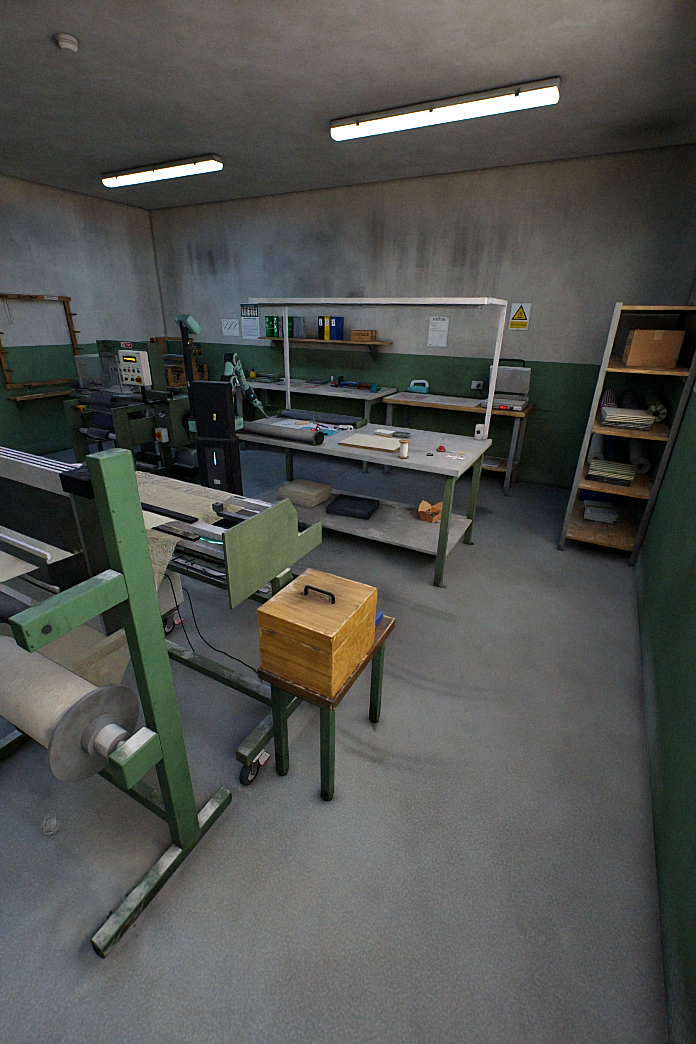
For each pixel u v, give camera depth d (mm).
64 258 5543
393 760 1894
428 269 4904
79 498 1093
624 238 4043
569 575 3301
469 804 1728
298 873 1504
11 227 5010
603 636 2667
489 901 1441
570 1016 1206
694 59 2485
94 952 1308
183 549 2278
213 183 5021
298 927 1371
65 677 1415
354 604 1529
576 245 4223
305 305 3273
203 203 5918
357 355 5642
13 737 1904
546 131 3467
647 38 2310
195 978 1261
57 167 4572
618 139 3591
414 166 4326
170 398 4312
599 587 3159
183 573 2056
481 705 2173
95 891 1446
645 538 3274
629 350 3218
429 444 3256
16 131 3674
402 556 3518
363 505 3716
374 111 3189
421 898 1445
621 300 4208
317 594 1580
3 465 1194
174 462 5155
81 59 2607
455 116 2996
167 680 1277
